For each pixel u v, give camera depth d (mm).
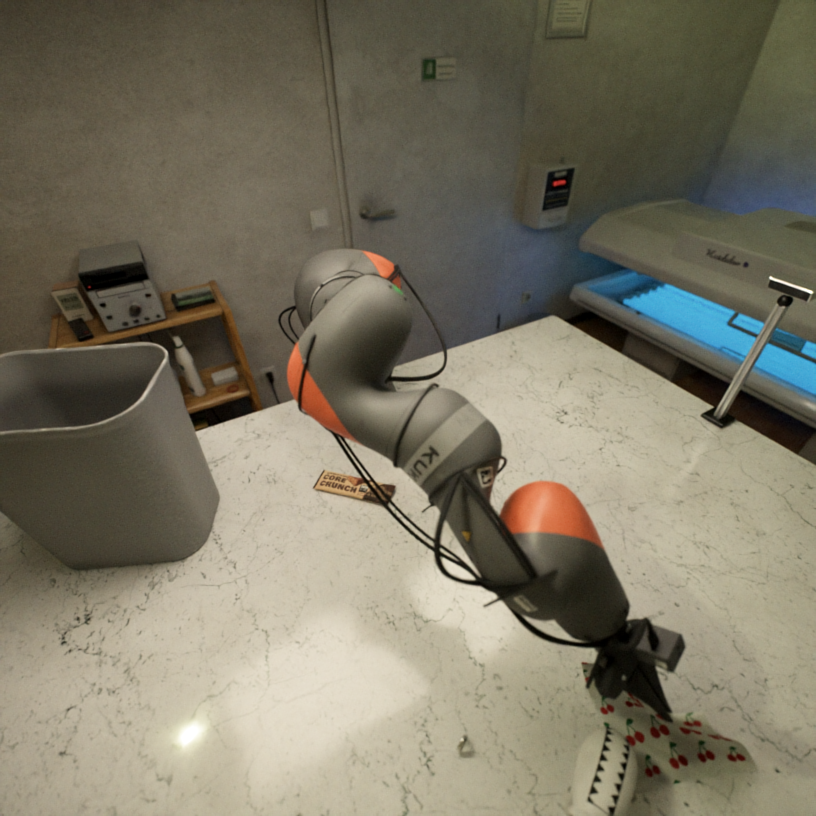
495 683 715
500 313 2880
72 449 663
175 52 1451
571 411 1227
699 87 2612
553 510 547
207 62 1503
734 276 2043
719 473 1043
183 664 747
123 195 1596
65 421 895
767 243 2023
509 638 768
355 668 736
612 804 531
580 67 2174
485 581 544
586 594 536
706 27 2398
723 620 783
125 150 1529
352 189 1949
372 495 995
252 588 849
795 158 2714
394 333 597
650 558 879
